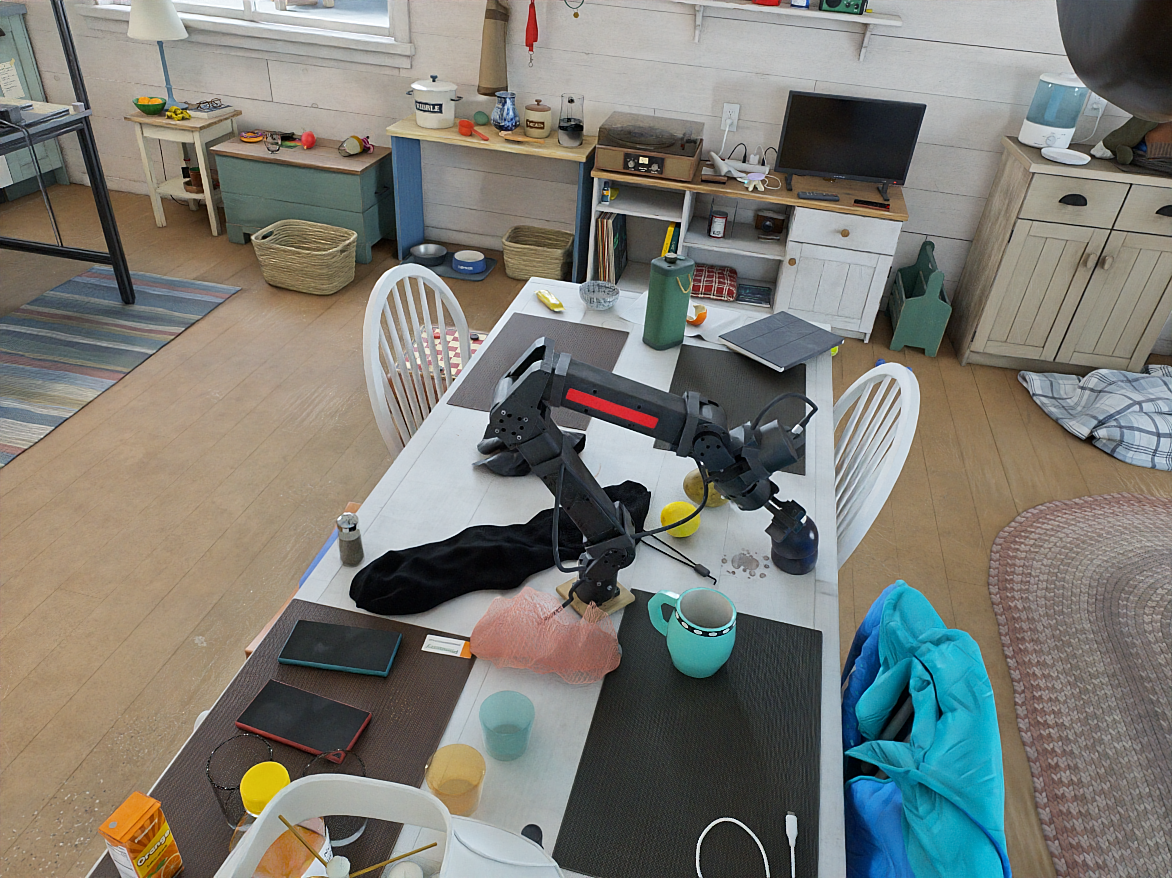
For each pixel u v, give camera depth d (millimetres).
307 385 3121
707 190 3521
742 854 949
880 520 2693
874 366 3571
